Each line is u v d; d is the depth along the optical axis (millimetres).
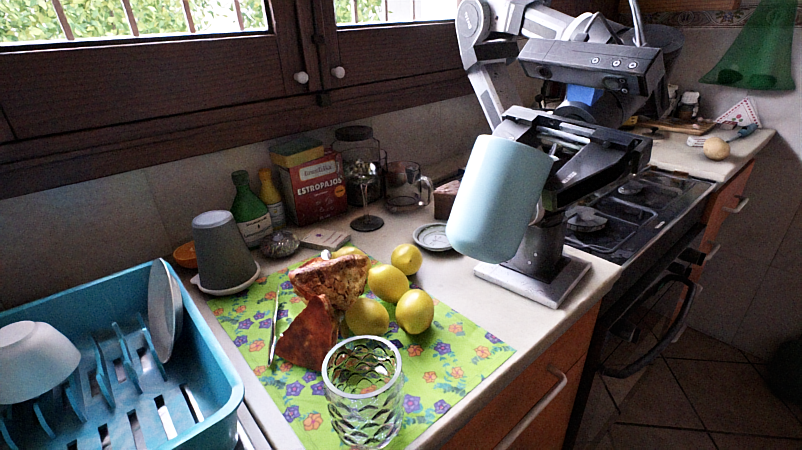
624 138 339
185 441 336
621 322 798
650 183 943
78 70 578
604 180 352
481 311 588
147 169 700
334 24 809
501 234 327
